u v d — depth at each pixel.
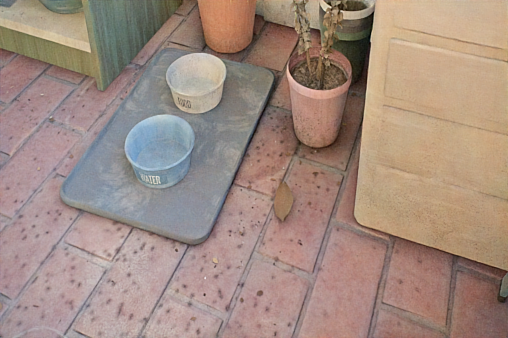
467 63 0.711
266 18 1.385
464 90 0.730
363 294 0.823
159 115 1.036
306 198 0.961
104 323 0.790
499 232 0.812
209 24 1.253
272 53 1.288
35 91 1.186
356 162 1.025
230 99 1.154
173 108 1.133
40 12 1.225
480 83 0.717
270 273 0.850
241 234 0.904
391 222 0.886
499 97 0.717
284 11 1.355
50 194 0.970
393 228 0.890
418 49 0.727
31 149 1.054
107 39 1.163
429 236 0.871
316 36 1.341
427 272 0.850
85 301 0.817
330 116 1.008
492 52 0.699
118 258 0.872
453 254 0.875
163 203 0.947
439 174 0.811
